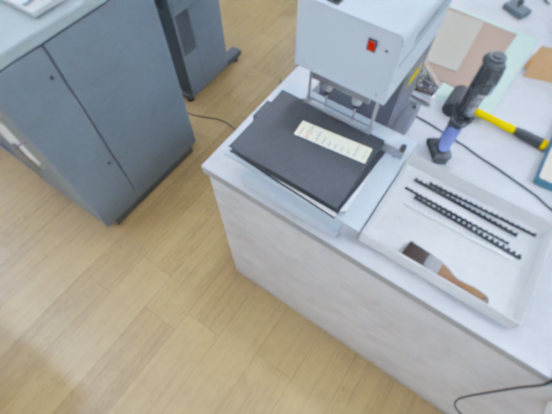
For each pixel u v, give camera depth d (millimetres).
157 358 1660
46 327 1724
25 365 1644
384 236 958
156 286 1819
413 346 1183
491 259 928
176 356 1664
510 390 996
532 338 839
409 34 652
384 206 1001
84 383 1610
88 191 1644
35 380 1615
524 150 1098
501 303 875
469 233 963
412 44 712
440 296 885
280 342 1694
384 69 711
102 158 1613
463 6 1437
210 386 1605
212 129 2303
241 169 1062
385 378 1622
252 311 1761
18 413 1554
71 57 1260
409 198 1013
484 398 1156
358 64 737
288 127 931
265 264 1478
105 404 1571
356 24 674
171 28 1946
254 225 1213
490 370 976
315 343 1692
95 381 1614
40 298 1789
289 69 2566
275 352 1673
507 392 1017
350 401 1579
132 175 1838
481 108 1178
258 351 1675
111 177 1721
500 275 908
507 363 889
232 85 2489
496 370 954
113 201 1818
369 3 683
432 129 1136
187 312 1758
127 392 1593
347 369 1640
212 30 2170
